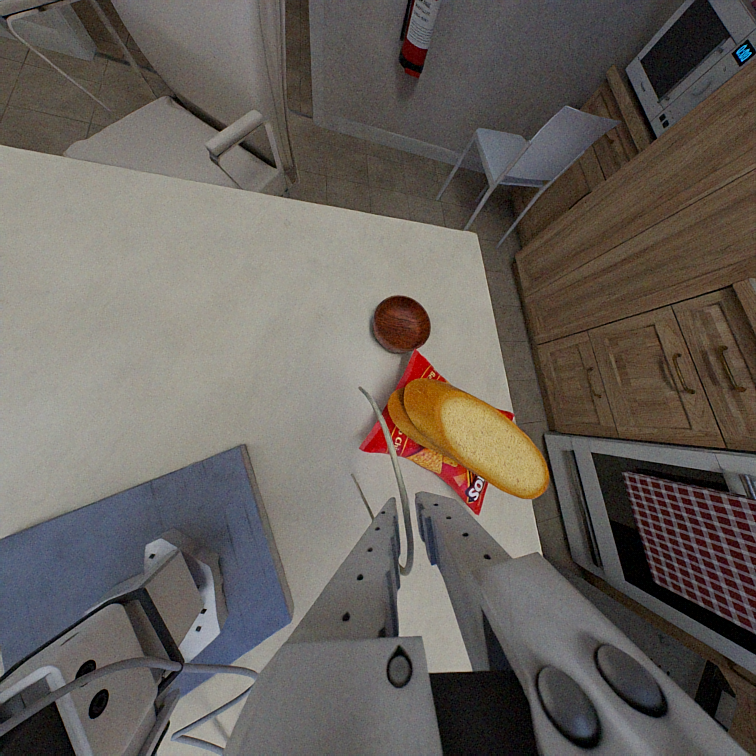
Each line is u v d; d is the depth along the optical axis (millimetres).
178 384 217
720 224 792
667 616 902
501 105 1499
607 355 1115
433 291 333
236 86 618
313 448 238
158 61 659
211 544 184
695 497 789
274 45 588
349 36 1171
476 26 1172
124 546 170
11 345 190
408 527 87
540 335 1455
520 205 1757
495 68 1327
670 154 901
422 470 266
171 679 111
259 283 262
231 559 186
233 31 538
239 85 614
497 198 1908
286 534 214
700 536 782
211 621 163
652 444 961
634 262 1012
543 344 1437
